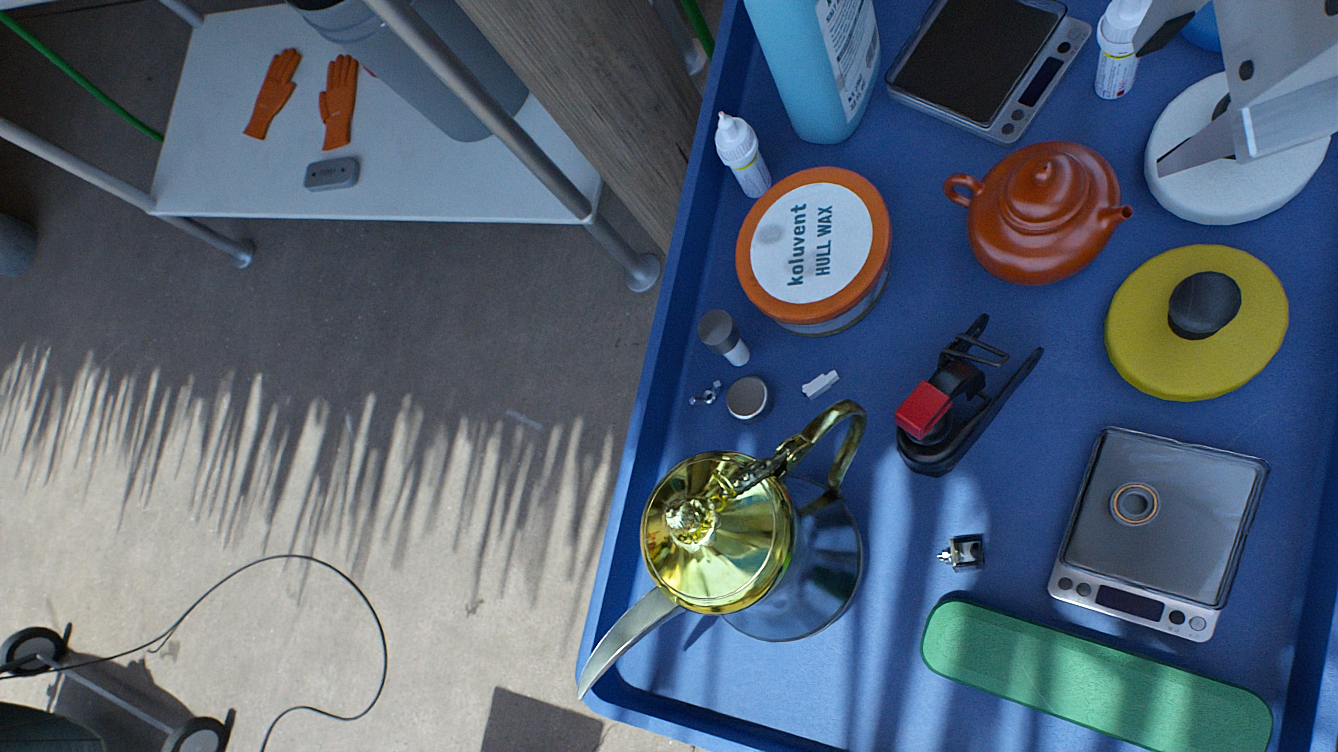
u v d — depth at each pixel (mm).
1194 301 485
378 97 1651
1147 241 549
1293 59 235
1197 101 529
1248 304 500
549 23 770
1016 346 574
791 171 664
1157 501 509
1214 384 503
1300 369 504
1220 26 265
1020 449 563
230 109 1844
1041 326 569
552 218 1427
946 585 570
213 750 1888
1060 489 549
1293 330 508
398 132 1613
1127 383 542
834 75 574
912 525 585
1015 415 568
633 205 1094
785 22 521
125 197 1852
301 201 1702
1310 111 272
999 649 495
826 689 594
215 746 1891
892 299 615
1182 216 536
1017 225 528
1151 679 461
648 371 632
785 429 635
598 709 608
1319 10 220
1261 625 493
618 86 868
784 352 644
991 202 549
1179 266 519
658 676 649
